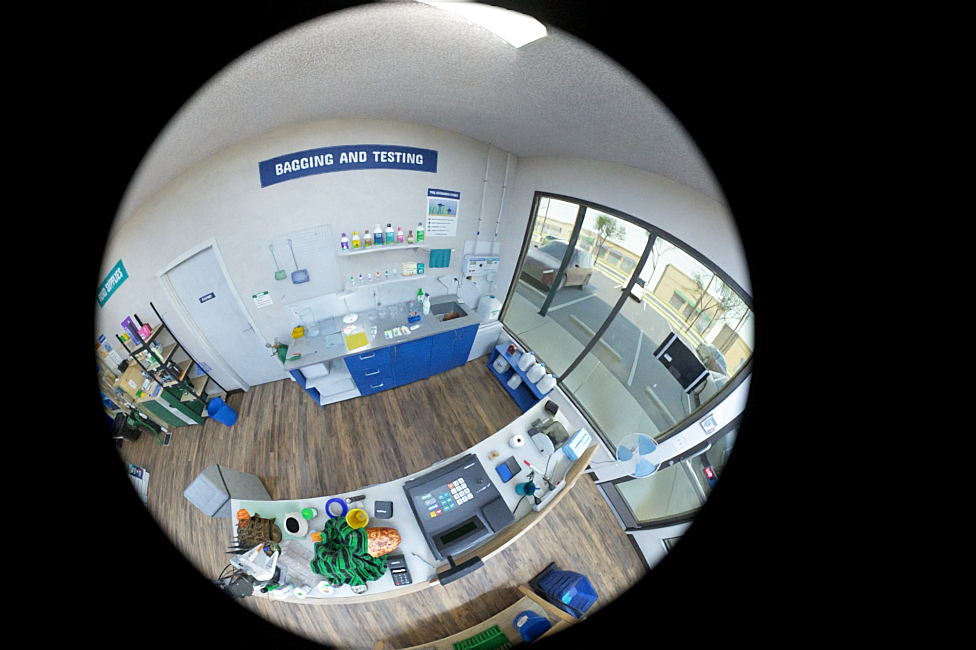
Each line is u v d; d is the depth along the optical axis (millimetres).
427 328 1633
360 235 1304
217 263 815
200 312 898
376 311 1814
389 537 402
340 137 699
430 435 1650
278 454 1210
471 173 1233
